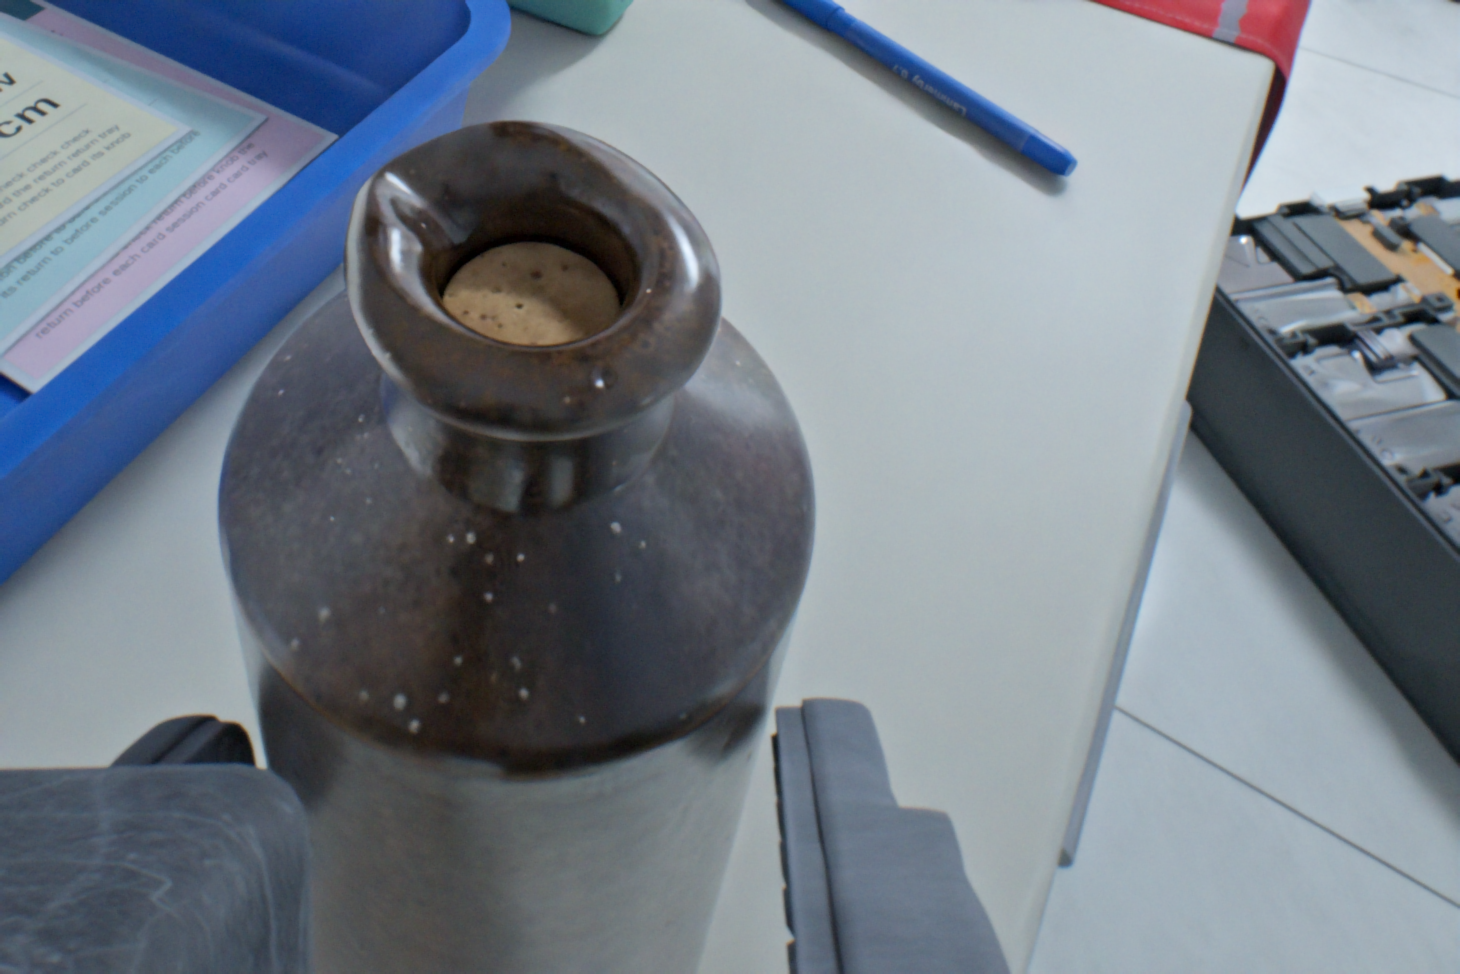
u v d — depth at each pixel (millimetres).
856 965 85
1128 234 340
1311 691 1031
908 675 235
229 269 252
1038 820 215
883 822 107
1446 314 1193
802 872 101
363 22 368
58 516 247
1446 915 897
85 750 220
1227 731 1002
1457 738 983
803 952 89
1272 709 1018
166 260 313
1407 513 1007
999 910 203
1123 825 941
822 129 374
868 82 395
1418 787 970
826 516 263
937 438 281
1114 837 934
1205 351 1219
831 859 101
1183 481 1200
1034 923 203
